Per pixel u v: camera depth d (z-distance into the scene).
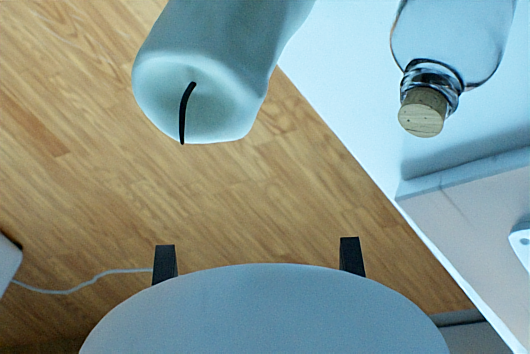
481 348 1.834
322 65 0.465
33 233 2.229
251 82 0.323
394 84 0.458
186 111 0.345
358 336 0.174
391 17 0.429
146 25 1.604
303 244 1.907
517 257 0.497
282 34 0.346
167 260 0.216
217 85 0.335
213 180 1.852
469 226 0.492
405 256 1.827
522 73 0.427
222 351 0.168
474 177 0.466
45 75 1.788
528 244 0.479
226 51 0.319
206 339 0.171
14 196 2.138
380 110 0.474
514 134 0.455
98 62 1.712
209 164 1.820
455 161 0.482
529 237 0.475
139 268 2.181
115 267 2.214
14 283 2.449
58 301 2.437
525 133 0.452
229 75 0.320
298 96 1.609
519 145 0.459
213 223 1.956
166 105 0.345
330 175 1.728
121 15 1.606
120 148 1.876
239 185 1.837
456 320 1.918
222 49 0.318
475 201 0.477
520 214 0.473
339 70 0.463
